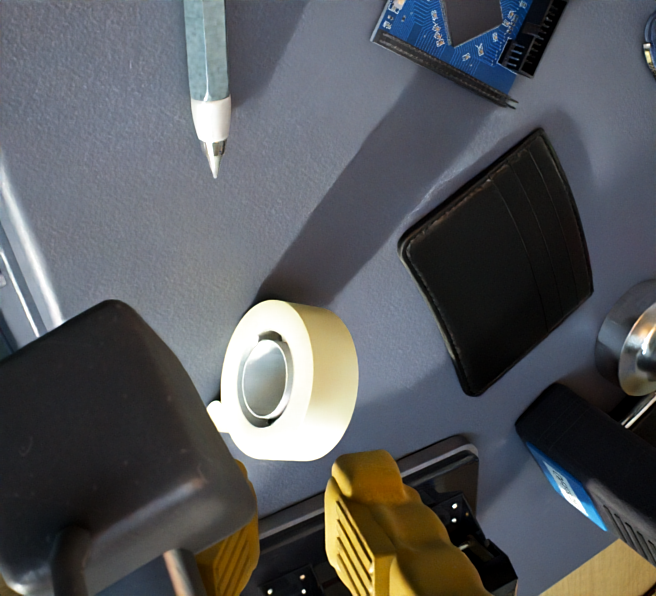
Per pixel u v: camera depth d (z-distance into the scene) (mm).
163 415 92
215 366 355
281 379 353
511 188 390
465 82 346
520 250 407
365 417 407
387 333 394
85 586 82
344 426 324
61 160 292
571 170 411
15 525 90
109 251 313
